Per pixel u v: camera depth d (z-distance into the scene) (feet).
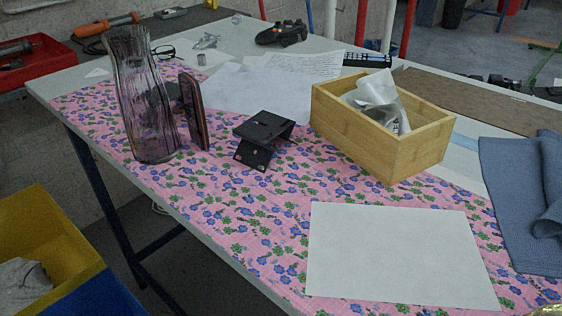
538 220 1.496
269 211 1.632
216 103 2.427
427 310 1.243
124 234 3.886
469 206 1.636
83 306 2.391
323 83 2.029
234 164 1.906
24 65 3.342
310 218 1.592
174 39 3.463
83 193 5.061
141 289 4.473
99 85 2.683
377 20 9.311
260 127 1.862
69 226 3.015
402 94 1.958
